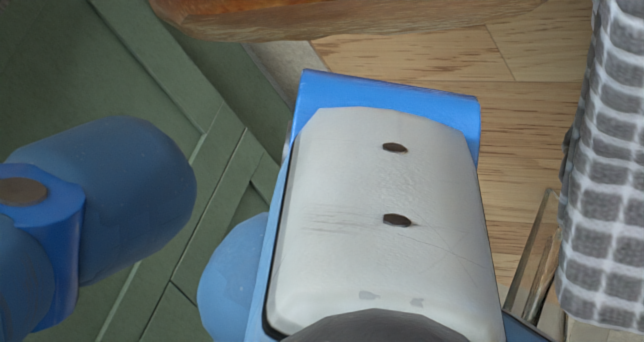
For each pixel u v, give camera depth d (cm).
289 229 10.0
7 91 169.5
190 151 200.7
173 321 197.6
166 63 194.2
